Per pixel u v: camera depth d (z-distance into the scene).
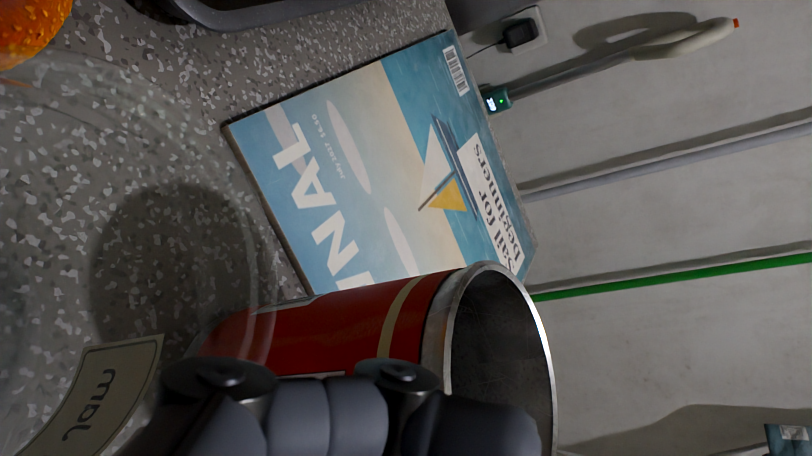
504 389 0.197
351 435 0.064
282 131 0.257
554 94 1.297
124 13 0.205
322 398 0.064
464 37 1.315
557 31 1.229
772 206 1.228
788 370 1.395
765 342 1.383
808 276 1.269
